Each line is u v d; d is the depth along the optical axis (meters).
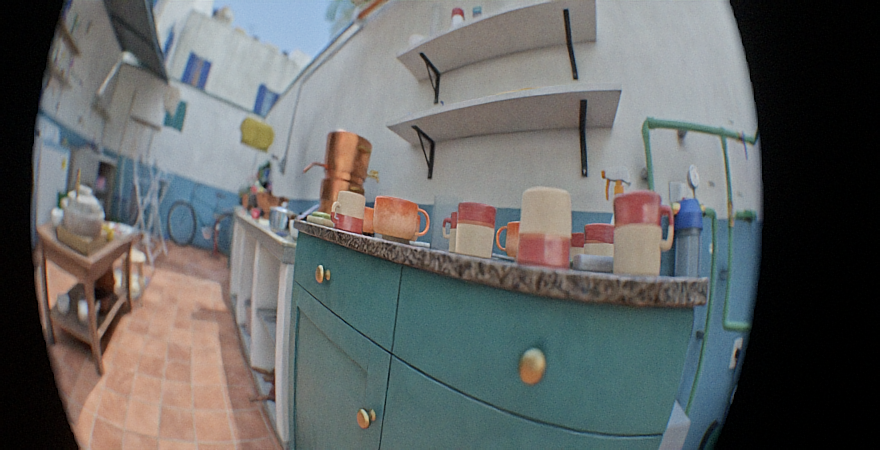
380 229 0.471
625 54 0.452
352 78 1.698
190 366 0.817
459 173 0.934
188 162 3.031
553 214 0.246
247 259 1.552
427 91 1.126
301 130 2.312
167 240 2.634
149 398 0.404
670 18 0.236
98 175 1.153
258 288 1.090
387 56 1.422
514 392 0.224
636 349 0.125
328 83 2.018
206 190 3.363
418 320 0.344
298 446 0.583
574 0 0.466
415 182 1.093
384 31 1.507
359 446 0.393
